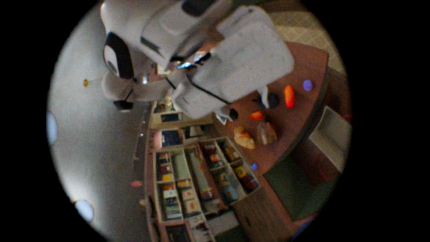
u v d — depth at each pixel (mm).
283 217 198
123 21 58
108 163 1248
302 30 423
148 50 89
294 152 457
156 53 89
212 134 3274
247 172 1560
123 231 629
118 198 1114
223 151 2198
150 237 1259
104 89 236
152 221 1740
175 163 1825
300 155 408
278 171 407
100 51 972
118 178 1423
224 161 1706
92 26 481
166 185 1407
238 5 960
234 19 69
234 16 66
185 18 61
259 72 95
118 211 893
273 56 74
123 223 794
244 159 1676
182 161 1886
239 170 1655
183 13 58
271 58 77
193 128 5507
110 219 576
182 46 89
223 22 75
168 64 104
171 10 55
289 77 260
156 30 69
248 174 1529
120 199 1160
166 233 1556
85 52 599
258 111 414
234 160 1764
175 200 1176
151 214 2011
